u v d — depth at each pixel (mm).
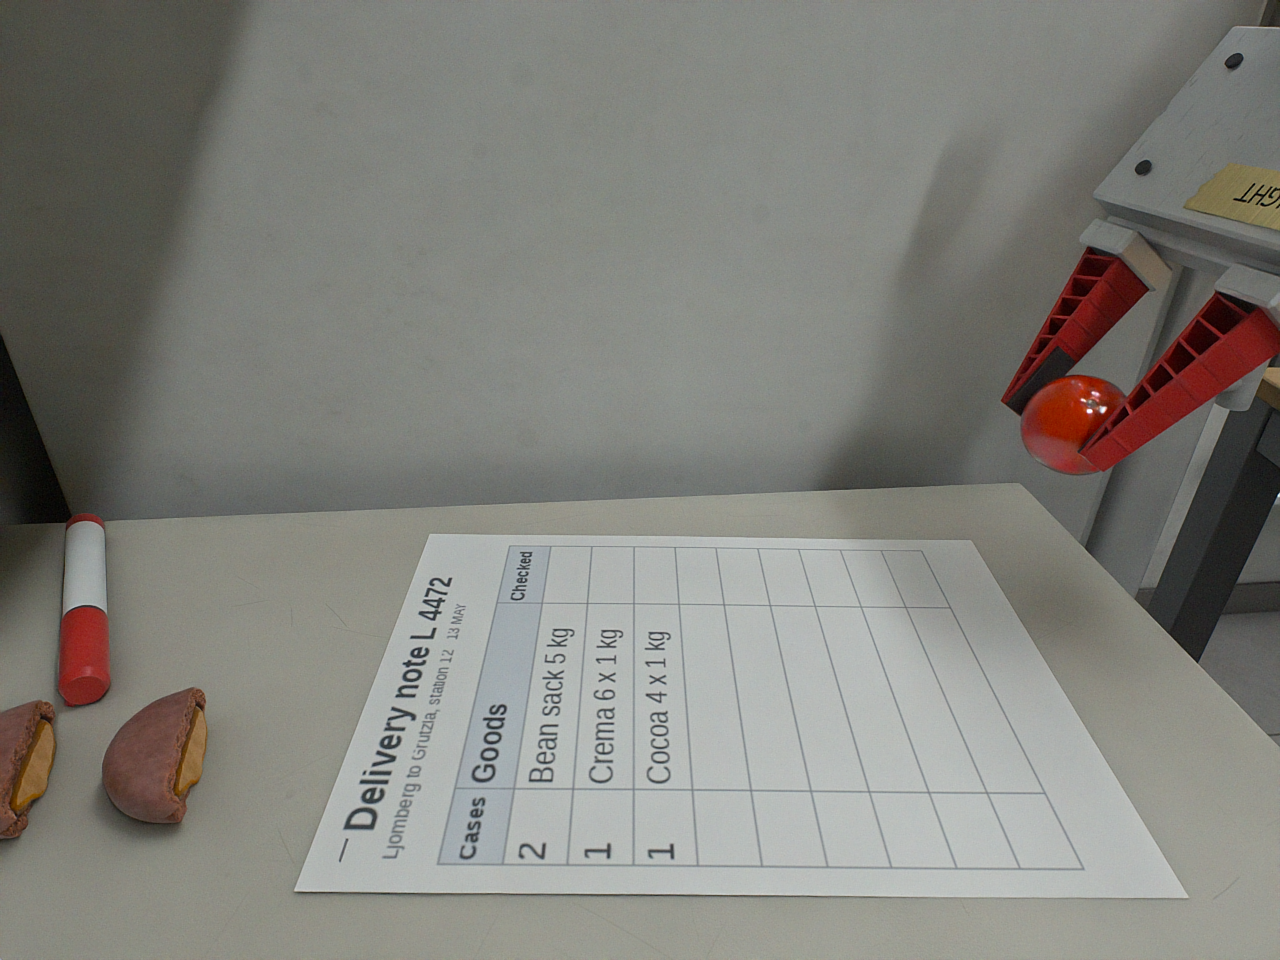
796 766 324
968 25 412
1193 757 332
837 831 299
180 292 435
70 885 276
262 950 259
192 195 412
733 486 534
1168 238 337
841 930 268
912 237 464
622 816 302
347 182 417
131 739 301
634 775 318
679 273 459
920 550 451
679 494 532
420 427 489
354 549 442
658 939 264
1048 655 382
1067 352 364
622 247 449
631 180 432
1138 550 600
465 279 448
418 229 432
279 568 427
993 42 417
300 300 444
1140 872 287
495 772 318
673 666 370
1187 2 418
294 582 417
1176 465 565
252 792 309
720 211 445
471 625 391
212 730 334
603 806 306
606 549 446
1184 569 709
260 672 362
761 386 500
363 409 479
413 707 346
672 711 347
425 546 445
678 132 422
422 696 352
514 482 514
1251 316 292
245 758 322
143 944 260
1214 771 326
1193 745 337
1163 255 349
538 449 505
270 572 424
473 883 278
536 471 512
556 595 412
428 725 338
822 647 383
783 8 399
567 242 444
